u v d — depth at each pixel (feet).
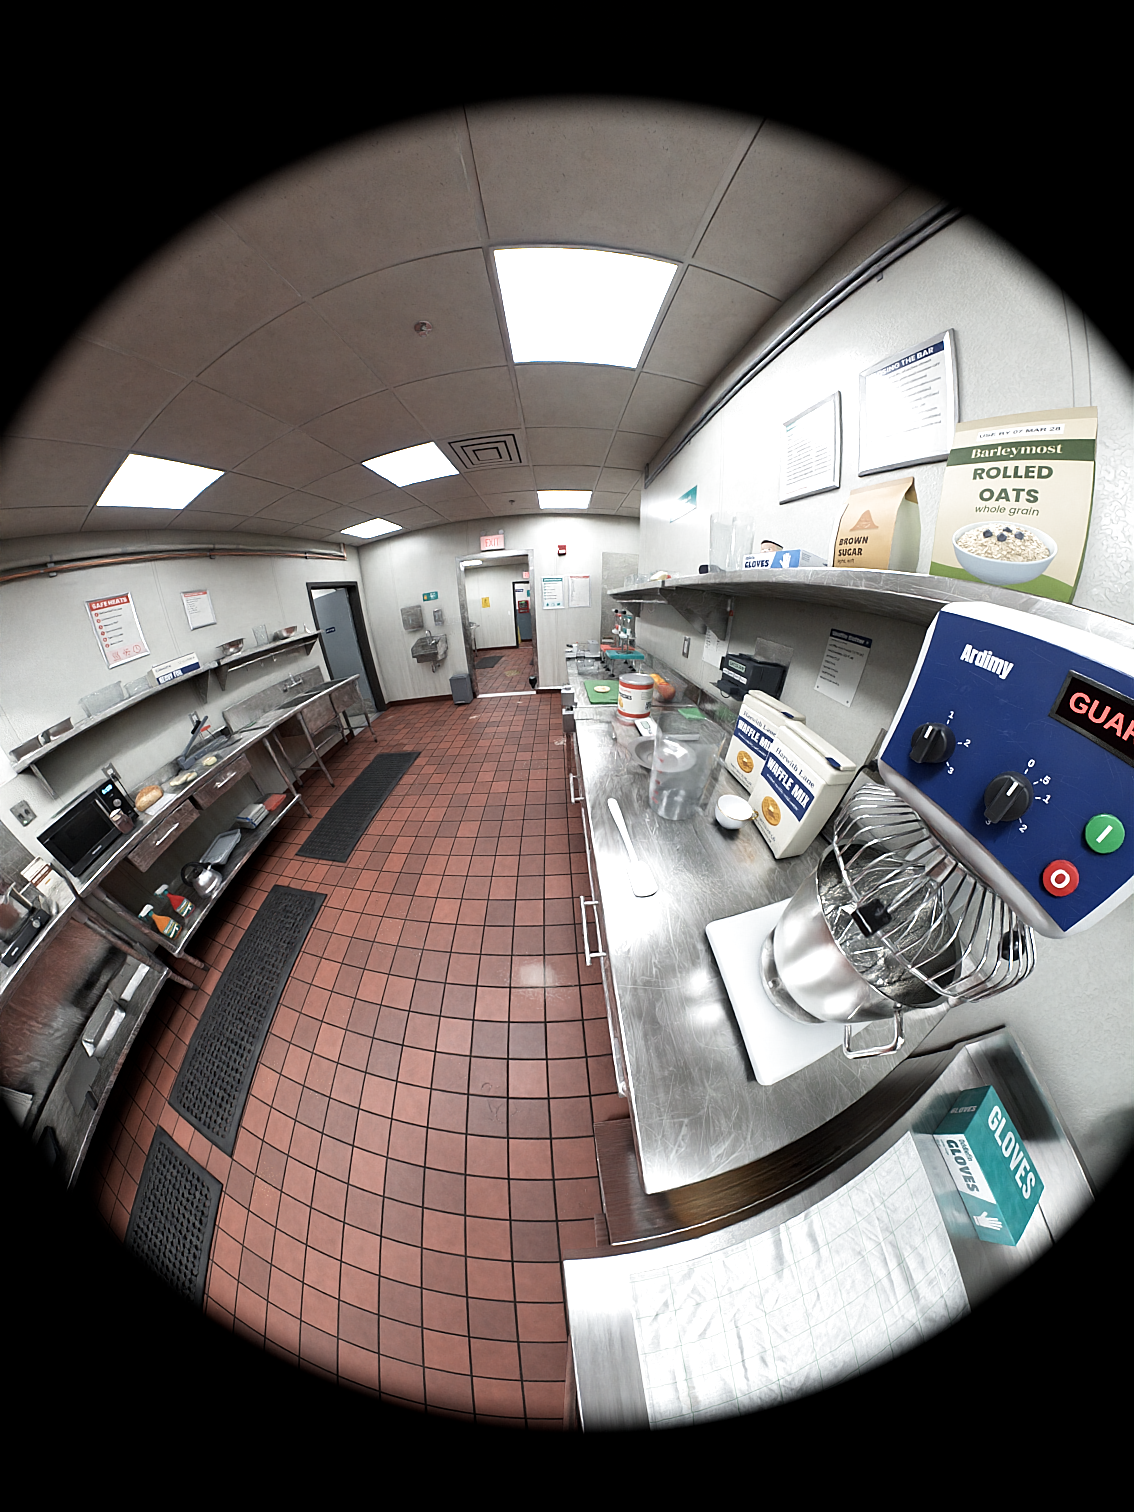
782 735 1.759
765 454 1.654
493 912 4.194
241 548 3.009
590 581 10.795
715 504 2.881
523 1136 1.433
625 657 5.645
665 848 1.937
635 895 1.612
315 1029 1.868
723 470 2.420
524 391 2.135
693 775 2.730
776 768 1.818
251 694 4.653
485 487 5.835
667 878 1.713
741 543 2.641
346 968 2.836
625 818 2.215
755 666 2.411
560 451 4.227
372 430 2.113
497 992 3.050
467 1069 2.065
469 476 4.959
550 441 3.772
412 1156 0.944
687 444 2.940
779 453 1.484
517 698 13.143
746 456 1.922
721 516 2.849
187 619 2.209
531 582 10.586
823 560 1.272
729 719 3.544
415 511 6.477
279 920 3.092
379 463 3.172
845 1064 0.546
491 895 4.481
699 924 1.409
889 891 0.790
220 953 1.998
